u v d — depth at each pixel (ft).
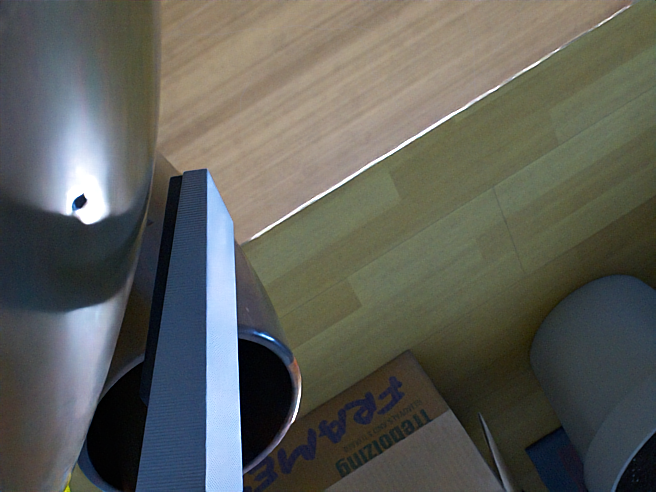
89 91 0.326
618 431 4.750
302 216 4.385
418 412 4.880
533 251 5.076
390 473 4.571
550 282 5.260
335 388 5.084
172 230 0.441
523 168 4.729
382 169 4.409
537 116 4.581
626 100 4.737
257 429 0.734
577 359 5.126
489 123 4.495
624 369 4.900
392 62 1.038
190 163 1.013
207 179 0.453
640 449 4.821
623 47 4.546
